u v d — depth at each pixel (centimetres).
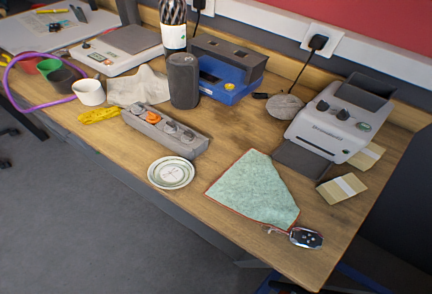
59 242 124.1
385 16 51.6
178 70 52.7
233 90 66.2
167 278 116.5
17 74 74.1
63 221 130.9
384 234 117.5
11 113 132.4
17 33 86.8
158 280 115.8
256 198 51.5
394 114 65.9
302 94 73.9
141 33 81.3
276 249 46.0
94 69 77.0
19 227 127.5
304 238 46.4
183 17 61.2
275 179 53.3
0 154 155.0
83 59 74.3
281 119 67.0
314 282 42.6
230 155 58.9
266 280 103.4
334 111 53.4
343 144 51.8
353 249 128.6
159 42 78.2
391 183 89.1
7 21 92.1
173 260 121.7
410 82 55.3
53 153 157.4
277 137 63.0
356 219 50.3
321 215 50.6
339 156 55.3
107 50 75.6
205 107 68.4
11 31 87.6
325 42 57.2
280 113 62.1
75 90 64.5
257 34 74.3
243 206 50.6
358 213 51.1
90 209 135.9
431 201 84.0
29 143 161.4
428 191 81.4
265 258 44.9
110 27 91.7
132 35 80.3
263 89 74.4
